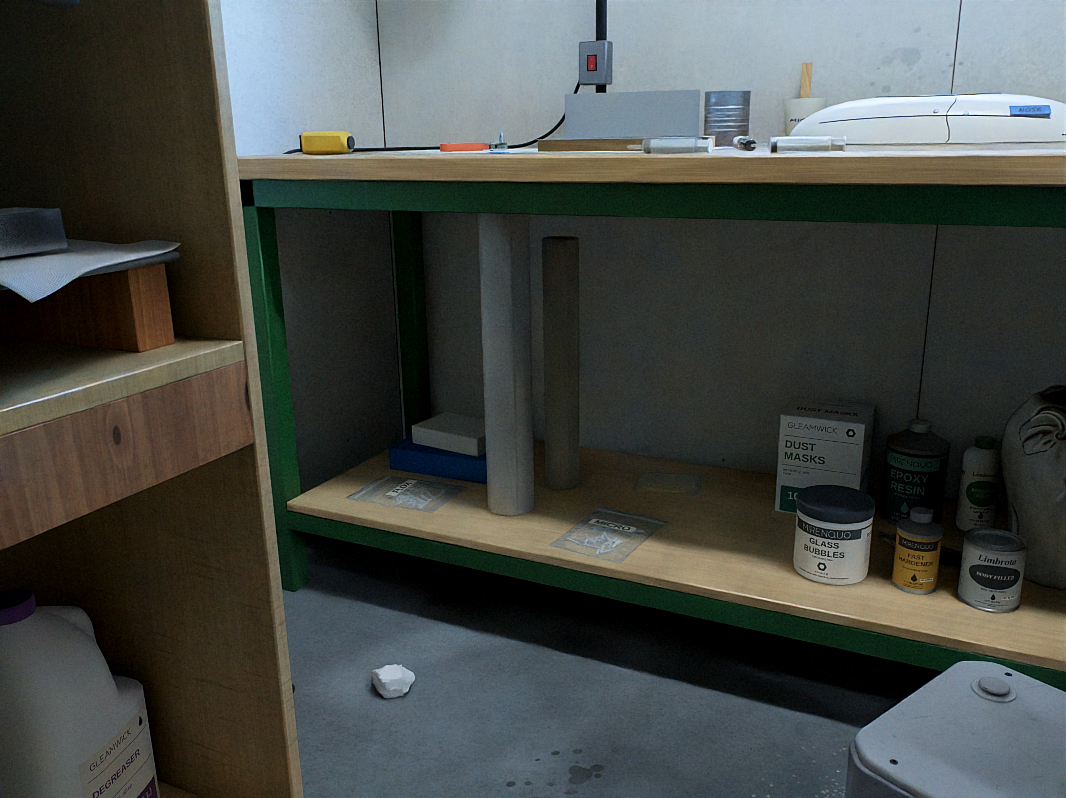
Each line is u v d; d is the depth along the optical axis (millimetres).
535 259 2084
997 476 1592
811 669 1582
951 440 1786
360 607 1816
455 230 2157
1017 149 1226
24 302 846
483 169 1404
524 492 1730
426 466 1944
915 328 1762
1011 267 1663
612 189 1352
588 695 1521
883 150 1297
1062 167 1071
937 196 1164
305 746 1407
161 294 809
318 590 1887
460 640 1692
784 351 1886
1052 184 1080
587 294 2049
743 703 1492
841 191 1213
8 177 918
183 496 927
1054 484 1366
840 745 1388
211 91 777
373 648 1671
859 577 1454
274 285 1726
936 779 960
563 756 1374
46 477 672
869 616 1359
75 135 862
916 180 1143
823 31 1700
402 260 2137
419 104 2113
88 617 989
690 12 1796
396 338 2329
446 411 2304
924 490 1625
